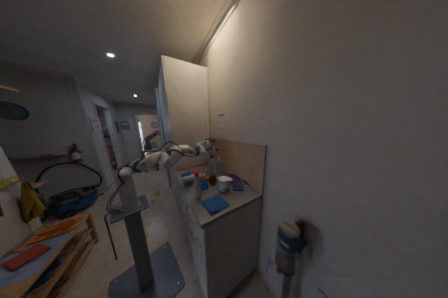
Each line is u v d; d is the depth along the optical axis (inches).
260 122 33.25
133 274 44.37
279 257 22.39
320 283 25.49
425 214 14.53
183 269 45.42
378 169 16.59
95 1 36.80
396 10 14.48
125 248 54.22
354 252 20.07
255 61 31.87
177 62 49.06
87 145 93.37
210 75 55.33
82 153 92.87
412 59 13.90
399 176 15.38
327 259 23.60
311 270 26.67
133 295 39.16
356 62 17.00
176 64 49.01
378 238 17.65
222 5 37.14
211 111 59.79
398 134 15.00
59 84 81.43
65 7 39.15
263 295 38.28
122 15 40.45
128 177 31.04
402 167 15.11
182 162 58.78
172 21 42.22
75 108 86.68
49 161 85.71
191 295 38.68
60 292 39.89
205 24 43.46
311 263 26.41
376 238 17.80
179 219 69.68
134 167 31.12
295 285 30.86
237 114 41.80
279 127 28.39
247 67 34.65
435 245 14.49
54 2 38.07
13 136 77.20
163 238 58.14
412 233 15.41
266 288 39.79
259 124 33.67
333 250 22.49
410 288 16.44
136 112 175.01
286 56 24.84
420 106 13.78
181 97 52.52
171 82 49.31
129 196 32.08
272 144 30.78
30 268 34.47
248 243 37.12
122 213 31.32
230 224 30.49
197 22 42.64
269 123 30.70
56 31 48.19
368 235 18.40
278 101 27.70
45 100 79.97
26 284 31.31
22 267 34.97
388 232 16.83
